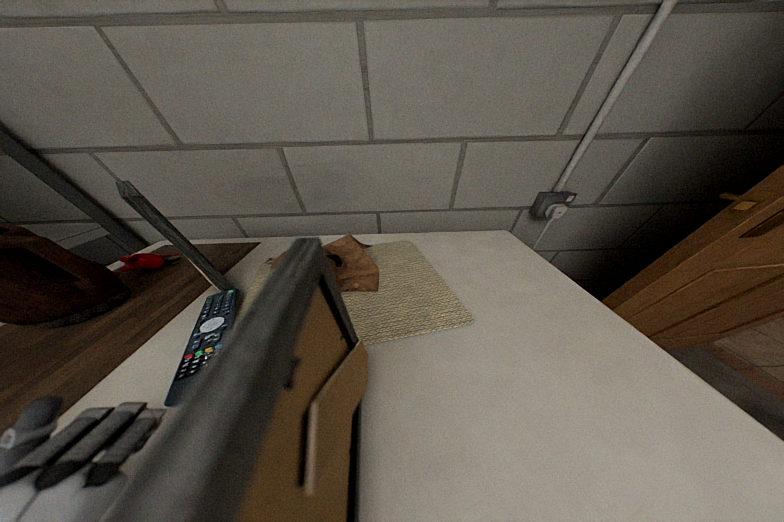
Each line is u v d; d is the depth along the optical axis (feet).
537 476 0.544
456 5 1.127
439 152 1.680
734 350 3.364
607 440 0.603
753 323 2.725
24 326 1.030
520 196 1.997
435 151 1.673
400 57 1.269
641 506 0.496
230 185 1.838
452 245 1.685
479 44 1.238
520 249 1.601
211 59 1.255
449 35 1.207
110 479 0.404
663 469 0.549
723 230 1.251
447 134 1.585
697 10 1.167
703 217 2.245
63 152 1.609
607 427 0.630
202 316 0.982
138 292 1.243
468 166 1.772
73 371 0.820
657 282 1.602
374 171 1.779
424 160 1.723
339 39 1.209
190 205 1.972
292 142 1.602
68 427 0.442
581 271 2.889
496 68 1.318
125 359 0.863
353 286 1.152
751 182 1.956
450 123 1.533
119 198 1.901
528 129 1.576
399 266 1.414
